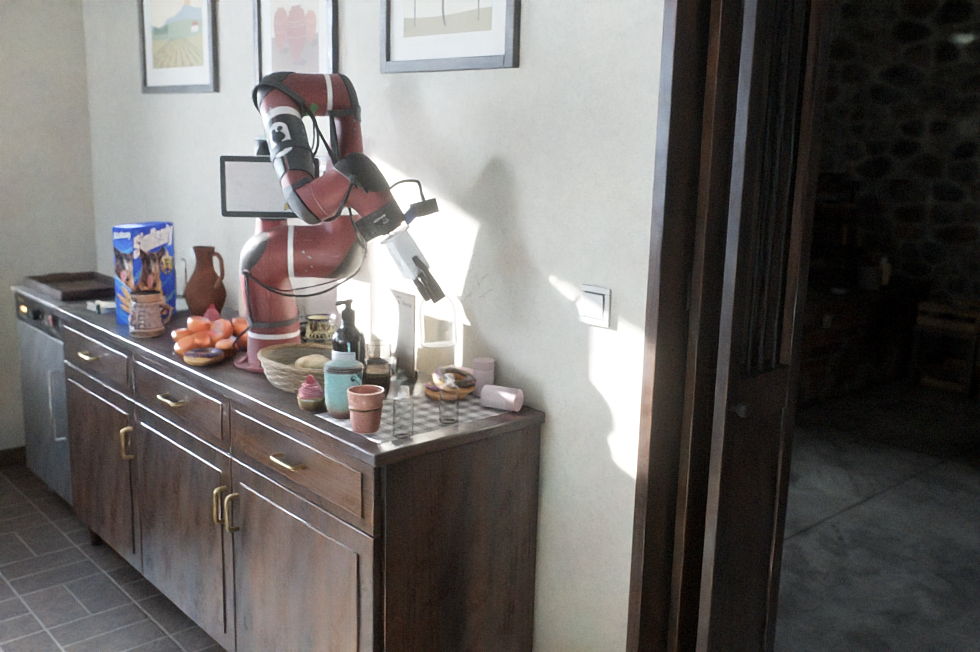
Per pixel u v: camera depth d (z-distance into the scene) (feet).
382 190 6.520
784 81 6.313
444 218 7.928
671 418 6.610
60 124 13.461
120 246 9.674
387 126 8.379
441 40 7.656
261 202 8.054
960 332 18.862
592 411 6.903
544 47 6.860
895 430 16.599
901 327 19.971
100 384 9.986
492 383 7.570
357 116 7.593
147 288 9.923
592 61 6.537
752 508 6.919
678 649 6.921
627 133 6.378
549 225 7.021
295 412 6.996
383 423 6.785
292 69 9.393
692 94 6.178
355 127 7.604
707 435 6.747
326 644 6.957
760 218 6.356
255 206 8.054
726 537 6.636
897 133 20.848
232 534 7.993
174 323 9.969
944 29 19.881
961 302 20.061
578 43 6.614
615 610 6.953
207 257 10.115
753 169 6.118
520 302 7.347
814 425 16.753
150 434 9.059
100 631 9.359
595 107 6.563
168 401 8.386
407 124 8.162
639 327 6.486
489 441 6.896
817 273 21.201
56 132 13.442
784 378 6.920
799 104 6.714
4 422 13.604
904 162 20.804
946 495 13.605
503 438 6.989
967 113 19.682
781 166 6.822
